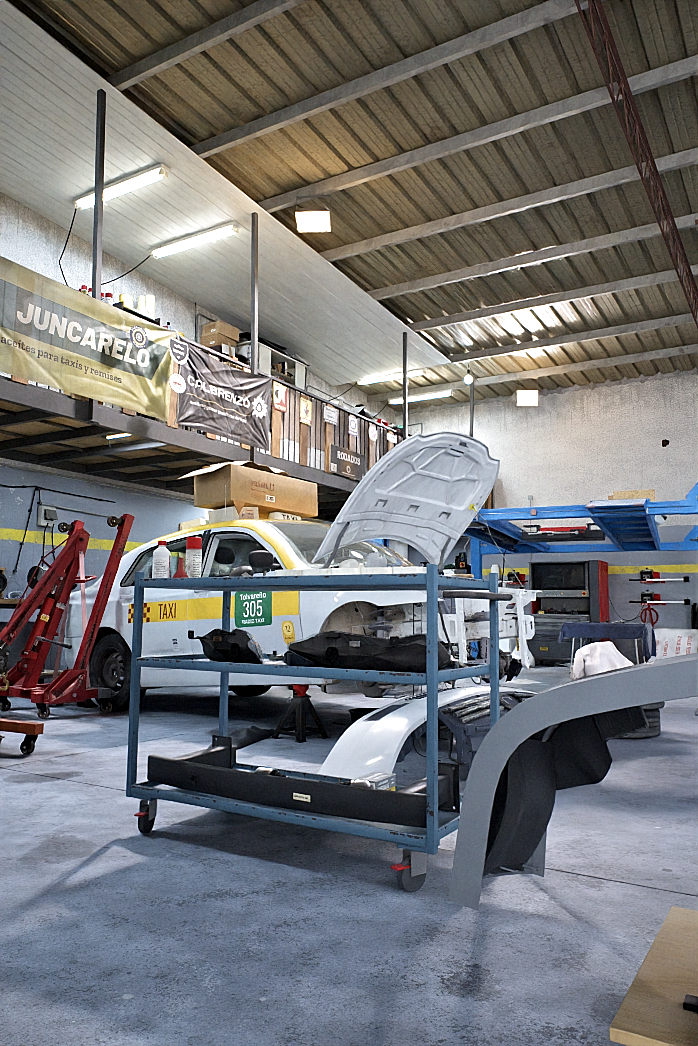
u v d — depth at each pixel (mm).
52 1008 1596
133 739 2912
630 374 12602
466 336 11335
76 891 2260
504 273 9500
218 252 8892
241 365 7809
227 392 7442
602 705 1160
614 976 1765
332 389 13143
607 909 2166
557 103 6441
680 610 12070
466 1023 1556
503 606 5680
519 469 13669
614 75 6155
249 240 8594
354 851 2666
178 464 8484
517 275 9459
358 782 2707
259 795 2610
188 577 2942
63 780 3721
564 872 2473
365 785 2695
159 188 7677
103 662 6460
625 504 6226
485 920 2079
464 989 1696
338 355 11869
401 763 4233
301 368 11547
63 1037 1489
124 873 2418
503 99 6496
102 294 8608
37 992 1662
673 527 12243
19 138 6988
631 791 3621
